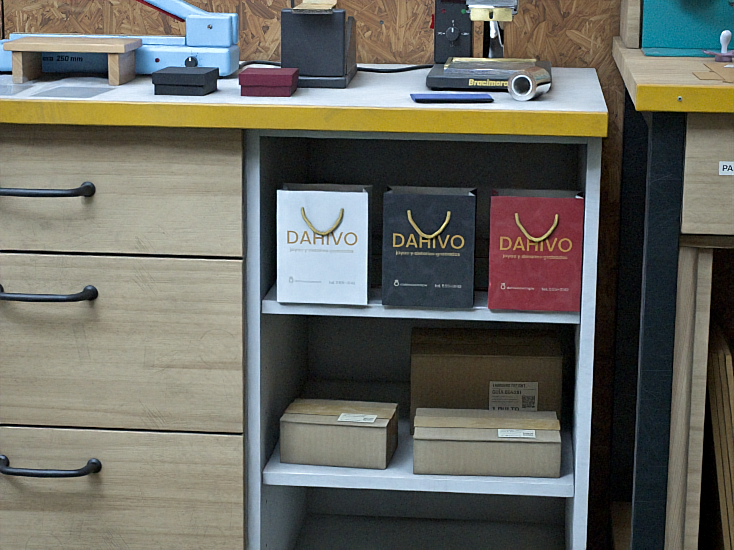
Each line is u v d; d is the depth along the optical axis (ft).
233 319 7.670
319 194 7.603
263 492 7.986
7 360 7.805
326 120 7.318
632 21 8.248
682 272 7.730
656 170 6.874
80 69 8.333
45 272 7.705
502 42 8.476
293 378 8.887
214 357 7.713
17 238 7.684
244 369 7.758
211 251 7.616
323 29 7.903
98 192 7.608
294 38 7.919
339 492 9.585
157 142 7.538
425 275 7.629
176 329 7.703
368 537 9.268
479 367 8.390
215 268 7.630
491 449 7.855
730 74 7.069
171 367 7.741
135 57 8.294
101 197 7.611
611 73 9.069
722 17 8.085
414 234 7.597
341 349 9.417
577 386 7.843
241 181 7.541
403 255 7.620
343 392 9.192
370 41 9.150
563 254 7.555
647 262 6.952
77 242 7.663
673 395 8.009
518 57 9.096
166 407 7.782
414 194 7.565
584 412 7.678
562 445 8.346
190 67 7.842
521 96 7.555
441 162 9.159
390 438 8.028
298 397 9.103
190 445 7.808
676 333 7.949
